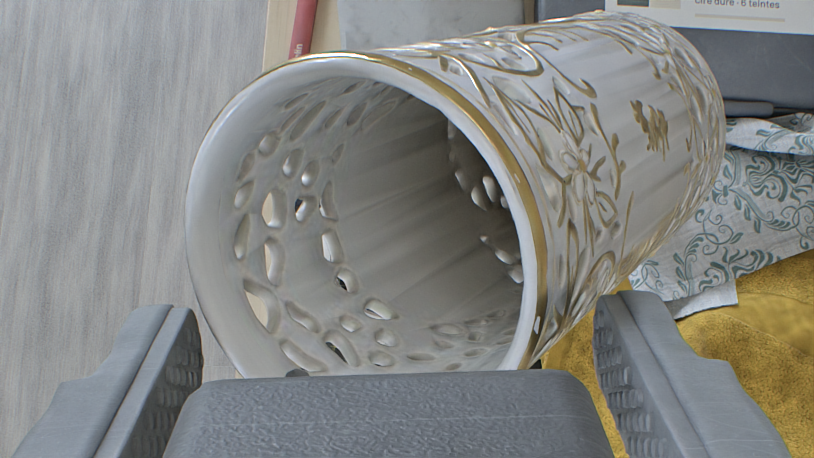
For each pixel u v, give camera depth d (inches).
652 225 9.10
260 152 7.66
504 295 10.31
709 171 10.86
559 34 8.87
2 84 59.17
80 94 59.16
